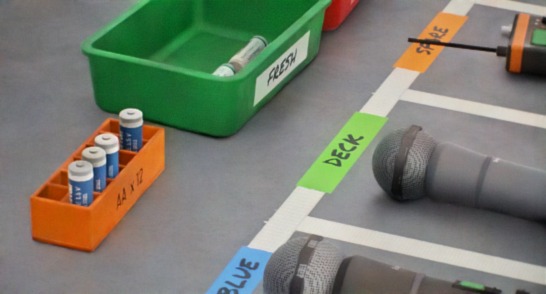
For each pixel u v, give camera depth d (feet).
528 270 3.126
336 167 3.476
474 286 2.830
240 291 3.031
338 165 3.485
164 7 3.933
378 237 3.224
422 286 2.830
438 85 3.863
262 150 3.542
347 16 4.219
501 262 3.150
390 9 4.271
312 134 3.617
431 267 3.131
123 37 3.765
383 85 3.848
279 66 3.719
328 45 4.051
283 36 3.686
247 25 4.042
